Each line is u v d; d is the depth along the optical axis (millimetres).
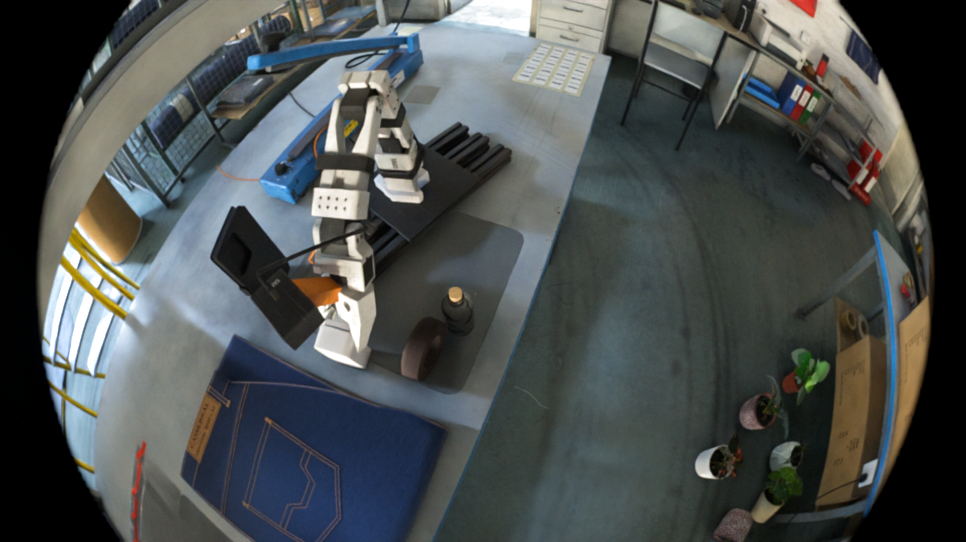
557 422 1178
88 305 755
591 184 1678
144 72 239
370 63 856
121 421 383
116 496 283
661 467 1077
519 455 1126
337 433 402
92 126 180
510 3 2922
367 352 463
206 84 1698
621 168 1737
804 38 1292
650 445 1120
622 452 1115
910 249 1601
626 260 1478
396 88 762
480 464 1113
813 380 994
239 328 495
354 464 383
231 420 393
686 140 1885
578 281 1433
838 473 654
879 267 735
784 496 770
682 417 1160
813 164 1845
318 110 755
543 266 546
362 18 2224
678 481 1044
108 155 239
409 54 769
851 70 1120
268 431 393
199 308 510
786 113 1722
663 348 1293
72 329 1227
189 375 451
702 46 1249
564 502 1041
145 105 274
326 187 335
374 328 499
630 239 1529
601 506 1026
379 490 367
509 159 637
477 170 597
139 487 325
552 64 831
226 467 361
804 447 885
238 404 405
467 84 779
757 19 1364
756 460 1037
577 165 647
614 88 2115
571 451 1127
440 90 768
